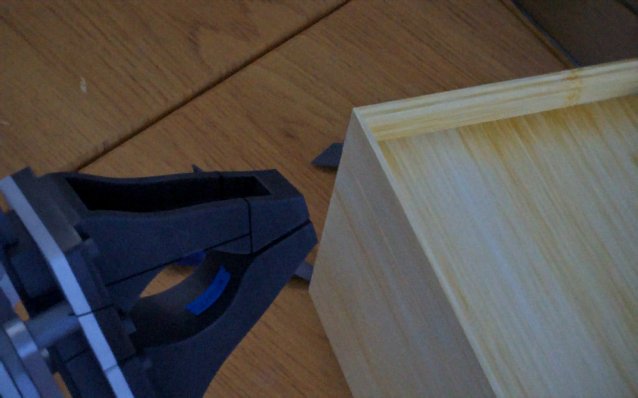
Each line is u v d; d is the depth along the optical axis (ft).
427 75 2.887
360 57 2.891
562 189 2.170
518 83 2.204
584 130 2.262
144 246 1.232
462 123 2.220
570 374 1.946
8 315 1.282
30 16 2.820
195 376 1.336
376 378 2.228
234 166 2.646
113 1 2.885
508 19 3.039
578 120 2.275
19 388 1.217
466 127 2.225
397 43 2.936
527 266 2.060
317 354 2.400
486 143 2.209
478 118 2.225
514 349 1.959
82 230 1.187
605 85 2.284
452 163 2.170
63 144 2.616
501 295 2.017
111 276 1.226
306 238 1.339
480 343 1.956
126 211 1.294
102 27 2.831
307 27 2.947
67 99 2.690
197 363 1.330
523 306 2.010
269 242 1.315
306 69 2.844
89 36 2.809
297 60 2.857
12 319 1.192
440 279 1.923
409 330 2.057
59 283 1.174
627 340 2.000
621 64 2.268
